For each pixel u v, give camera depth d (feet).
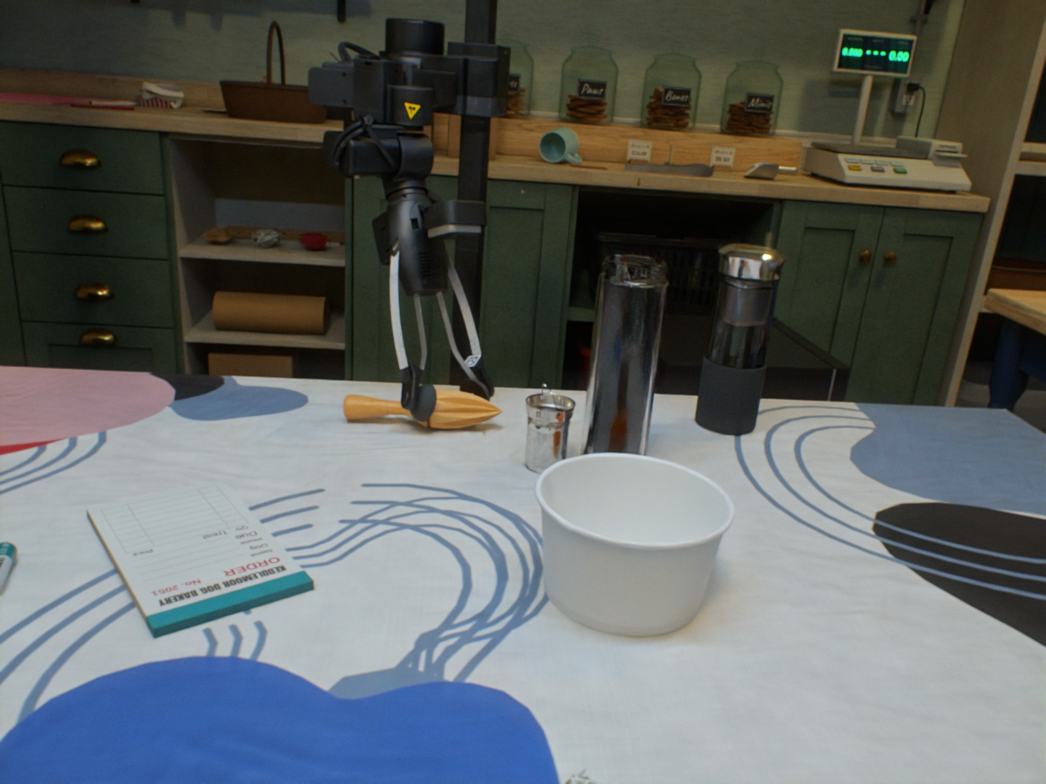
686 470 2.186
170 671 1.718
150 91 8.012
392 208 2.946
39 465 2.498
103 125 7.116
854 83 8.911
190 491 2.367
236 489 2.452
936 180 7.916
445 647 1.856
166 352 7.870
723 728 1.686
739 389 3.055
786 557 2.329
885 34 8.383
